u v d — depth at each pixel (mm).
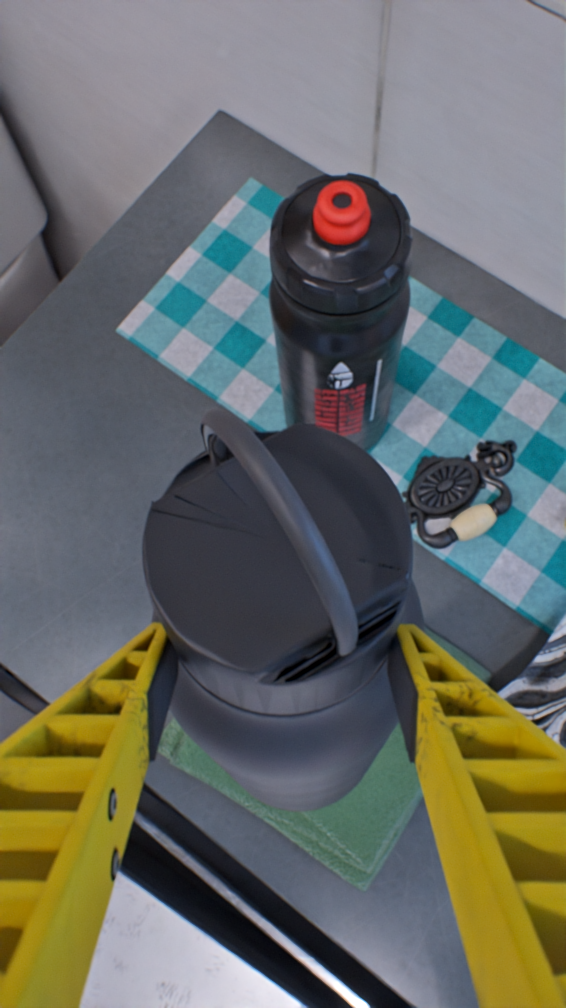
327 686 152
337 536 149
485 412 589
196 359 609
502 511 554
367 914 505
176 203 651
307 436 157
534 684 512
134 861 983
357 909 506
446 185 577
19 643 559
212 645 141
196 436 596
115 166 907
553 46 431
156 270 635
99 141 881
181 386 607
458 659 532
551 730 481
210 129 669
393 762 521
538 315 612
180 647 148
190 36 624
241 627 143
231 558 147
